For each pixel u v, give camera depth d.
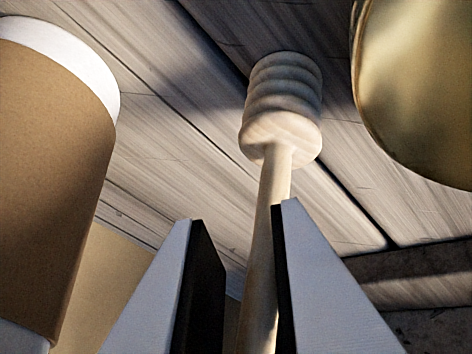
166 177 0.154
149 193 0.167
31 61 0.085
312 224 0.057
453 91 0.058
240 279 0.235
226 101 0.115
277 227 0.060
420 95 0.060
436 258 0.158
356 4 0.060
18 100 0.078
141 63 0.108
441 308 0.178
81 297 0.197
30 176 0.073
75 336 0.188
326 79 0.102
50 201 0.076
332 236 0.172
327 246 0.053
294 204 0.062
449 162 0.072
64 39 0.097
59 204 0.078
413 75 0.057
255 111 0.089
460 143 0.067
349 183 0.138
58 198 0.078
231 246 0.198
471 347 0.162
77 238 0.084
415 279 0.159
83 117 0.090
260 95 0.092
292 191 0.148
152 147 0.139
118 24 0.098
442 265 0.155
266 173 0.081
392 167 0.127
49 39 0.094
